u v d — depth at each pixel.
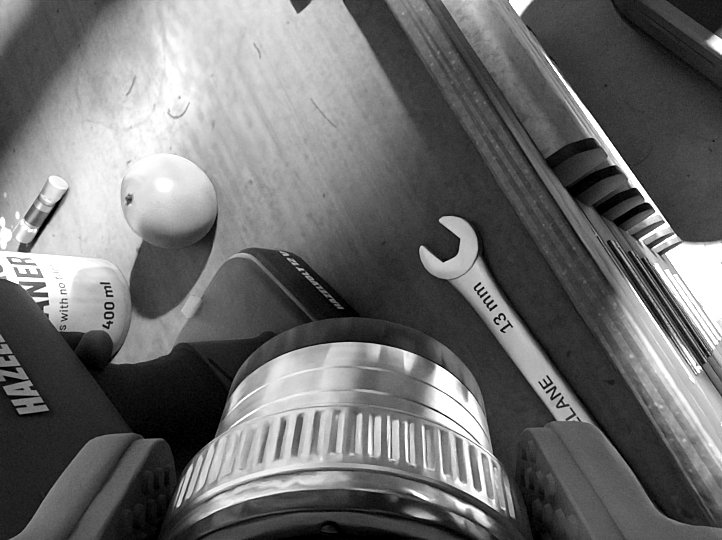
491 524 0.071
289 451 0.071
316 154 0.336
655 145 1.137
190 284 0.377
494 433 0.282
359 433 0.073
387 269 0.312
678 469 0.228
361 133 0.323
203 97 0.378
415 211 0.306
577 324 0.266
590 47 1.201
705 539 0.065
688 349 0.376
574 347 0.267
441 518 0.067
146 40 0.404
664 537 0.065
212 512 0.070
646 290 0.386
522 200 0.260
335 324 0.095
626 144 1.162
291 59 0.347
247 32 0.364
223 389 0.226
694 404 0.239
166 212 0.330
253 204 0.356
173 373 0.219
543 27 1.247
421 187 0.305
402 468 0.069
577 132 0.318
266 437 0.075
